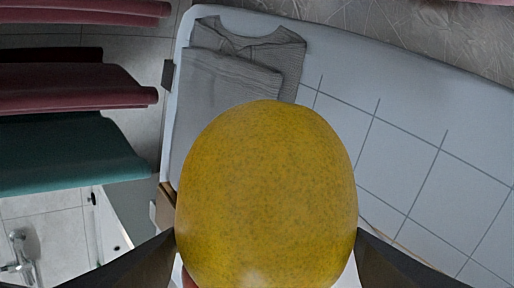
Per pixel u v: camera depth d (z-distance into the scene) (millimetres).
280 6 270
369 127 199
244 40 281
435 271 77
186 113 359
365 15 208
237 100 284
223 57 287
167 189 411
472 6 148
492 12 139
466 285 66
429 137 167
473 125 146
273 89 243
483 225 144
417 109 171
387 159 191
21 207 833
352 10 215
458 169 155
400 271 80
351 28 219
